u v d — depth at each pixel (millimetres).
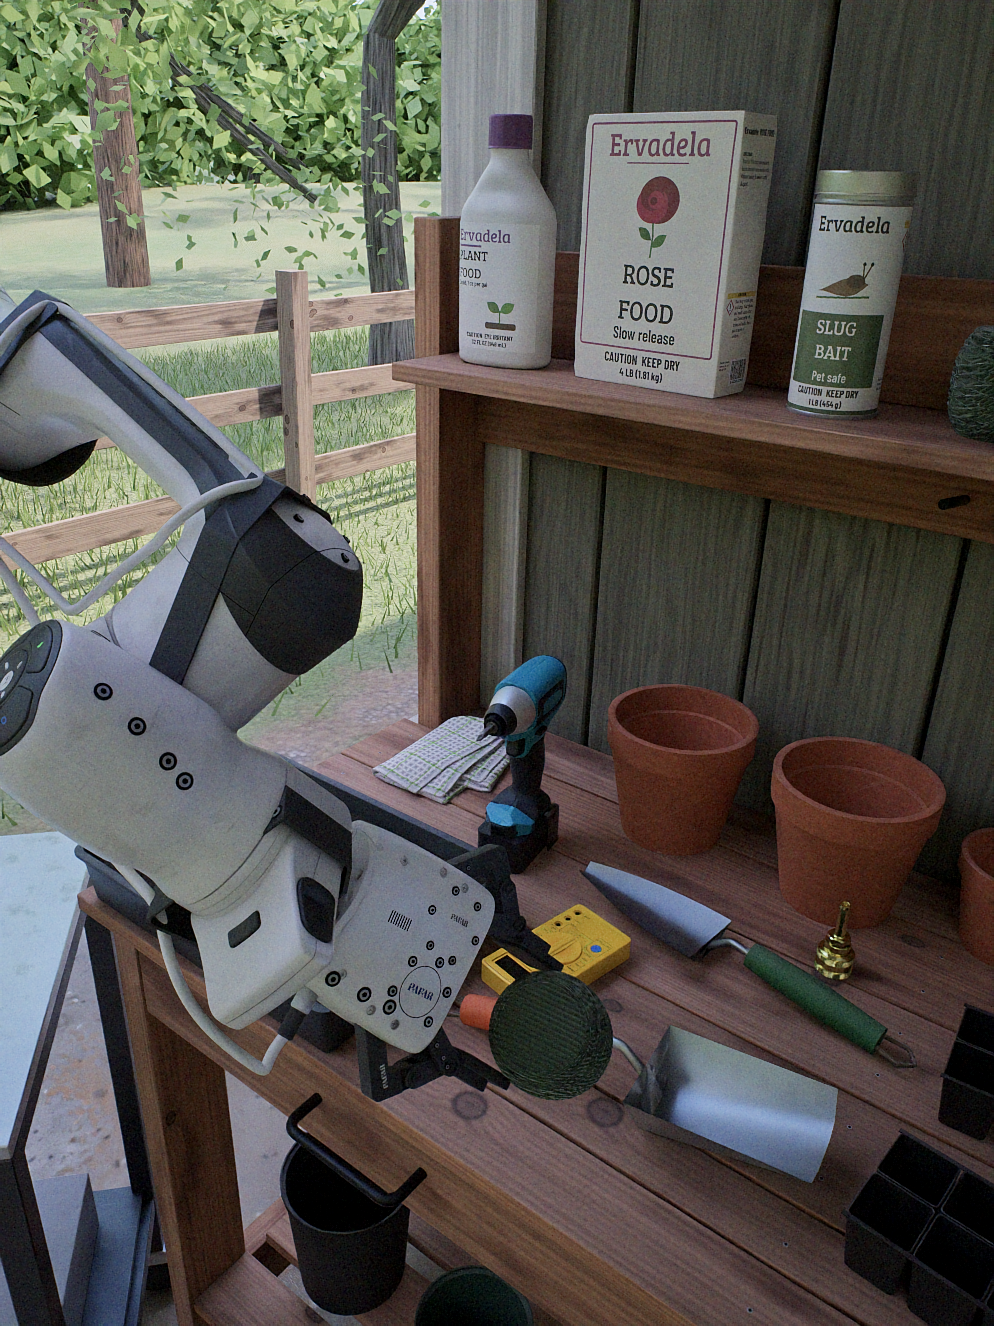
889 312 841
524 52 1069
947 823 1078
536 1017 596
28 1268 887
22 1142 863
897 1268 651
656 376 970
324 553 523
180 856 478
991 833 989
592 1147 765
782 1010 899
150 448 543
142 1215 1439
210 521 510
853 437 817
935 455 784
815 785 1068
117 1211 1426
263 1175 1732
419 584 1283
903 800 1031
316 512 556
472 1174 747
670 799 1060
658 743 1177
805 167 957
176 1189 1177
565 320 1115
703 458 1067
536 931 952
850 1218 660
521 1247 775
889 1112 804
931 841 1096
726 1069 794
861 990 929
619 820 1163
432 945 566
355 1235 1164
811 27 917
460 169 1162
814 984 877
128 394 549
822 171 817
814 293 845
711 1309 657
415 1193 844
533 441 1192
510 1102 807
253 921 479
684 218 903
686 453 1077
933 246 913
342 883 522
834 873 966
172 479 538
